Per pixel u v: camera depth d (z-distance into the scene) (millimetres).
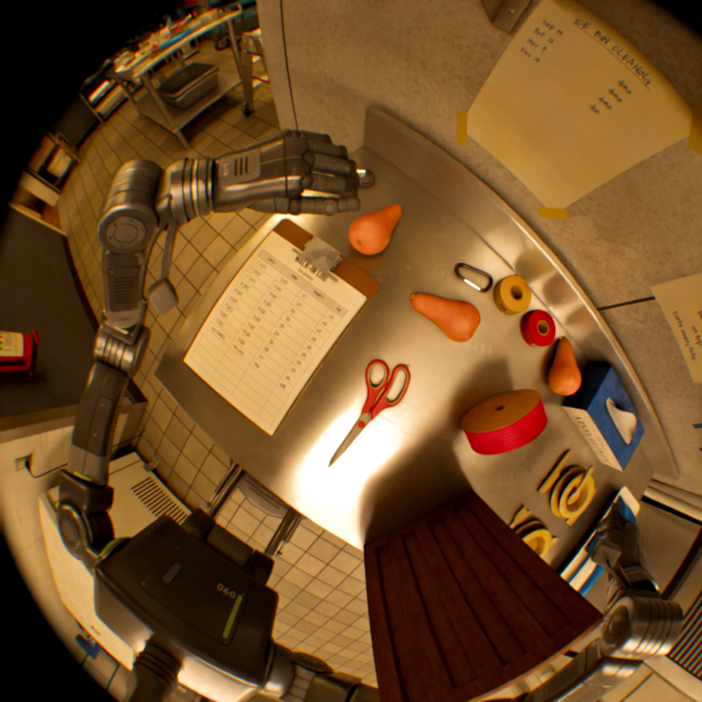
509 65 148
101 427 196
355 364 417
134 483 768
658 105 83
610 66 81
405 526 440
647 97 85
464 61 171
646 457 613
